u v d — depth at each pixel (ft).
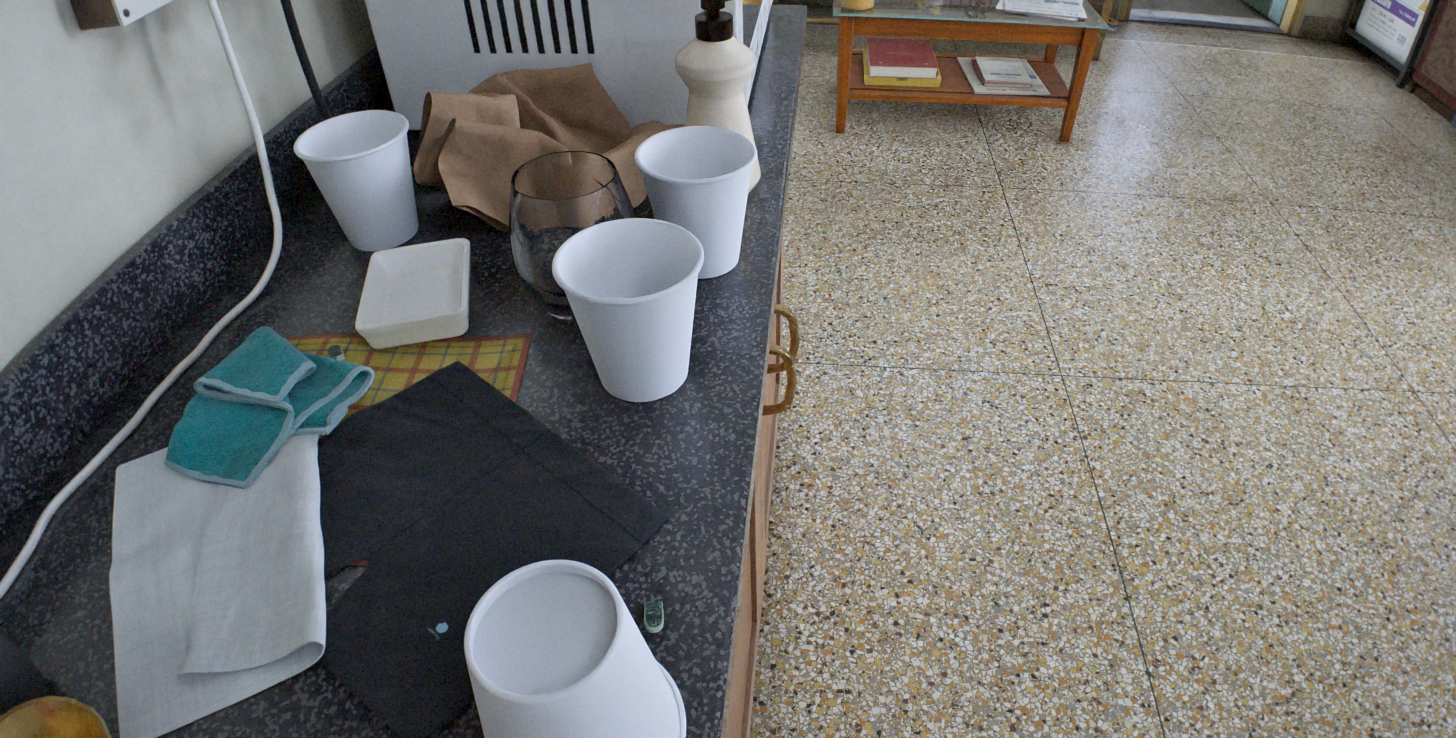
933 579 4.570
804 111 9.652
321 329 1.831
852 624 4.346
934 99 8.830
